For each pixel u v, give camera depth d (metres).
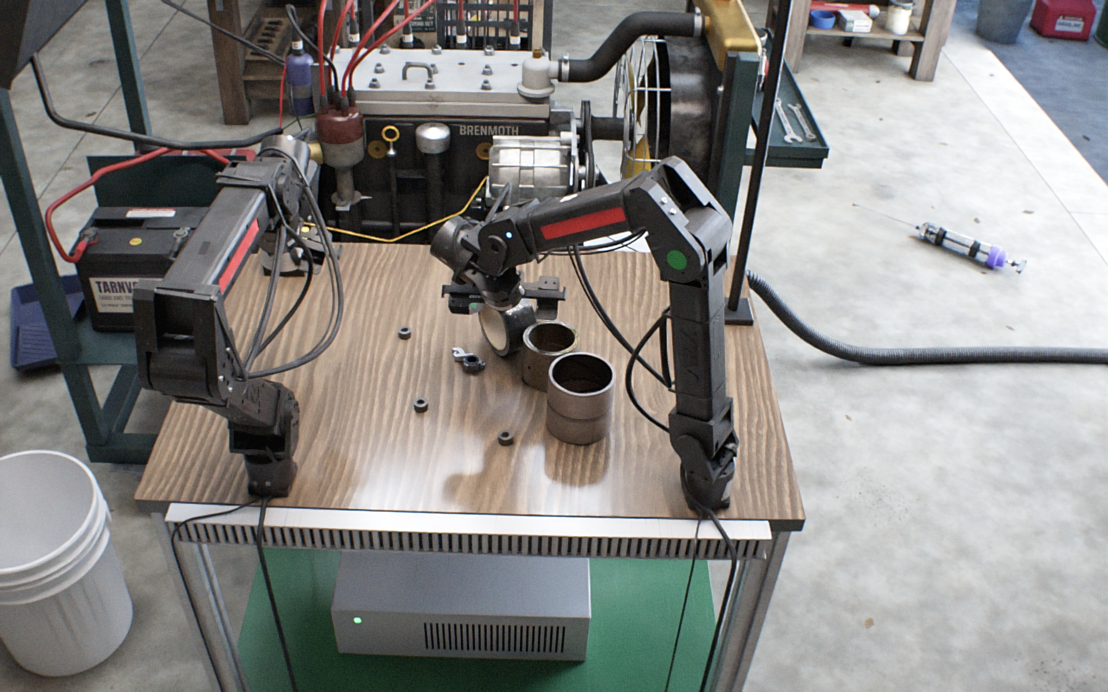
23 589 1.703
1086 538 2.294
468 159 1.989
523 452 1.371
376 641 1.704
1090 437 2.568
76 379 2.011
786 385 2.686
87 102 3.842
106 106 3.816
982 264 3.184
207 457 1.336
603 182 2.263
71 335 1.955
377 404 1.432
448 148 1.973
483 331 1.543
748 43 1.716
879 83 4.239
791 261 3.143
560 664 1.732
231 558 2.165
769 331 2.864
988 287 3.085
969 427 2.584
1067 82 4.410
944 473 2.451
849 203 3.437
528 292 1.401
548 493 1.315
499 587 1.701
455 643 1.705
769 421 1.436
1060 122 4.065
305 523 1.261
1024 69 4.487
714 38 1.780
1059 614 2.120
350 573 1.709
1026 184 3.620
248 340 1.529
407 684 1.687
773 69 1.355
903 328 2.901
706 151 1.880
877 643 2.059
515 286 1.295
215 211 1.069
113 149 3.549
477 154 1.981
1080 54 4.703
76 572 1.777
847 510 2.347
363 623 1.671
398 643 1.707
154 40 4.330
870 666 2.014
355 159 1.906
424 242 2.066
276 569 1.861
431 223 2.016
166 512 1.289
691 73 1.878
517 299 1.375
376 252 1.723
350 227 1.992
